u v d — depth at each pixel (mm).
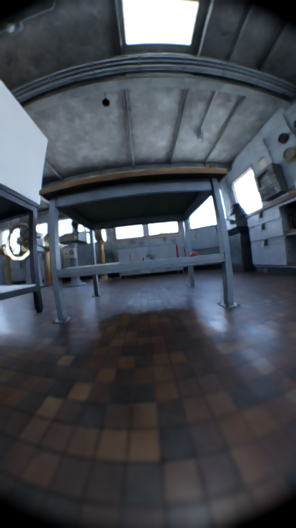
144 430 155
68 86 771
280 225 1136
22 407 171
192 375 273
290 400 134
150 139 1690
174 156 2088
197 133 1520
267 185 1404
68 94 808
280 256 1185
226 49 479
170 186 691
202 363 307
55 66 569
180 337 456
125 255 2699
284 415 115
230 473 68
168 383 260
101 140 1607
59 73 606
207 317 584
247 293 818
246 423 130
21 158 667
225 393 202
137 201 957
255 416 135
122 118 1298
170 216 1299
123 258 2698
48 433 133
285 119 898
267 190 1443
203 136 1619
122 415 186
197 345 391
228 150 1869
